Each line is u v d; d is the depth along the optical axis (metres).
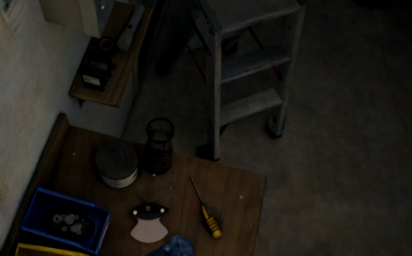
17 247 0.883
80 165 1.056
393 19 2.530
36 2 0.768
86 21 0.783
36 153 0.963
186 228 1.000
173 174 1.058
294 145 2.122
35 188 0.954
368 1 2.520
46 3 0.773
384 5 2.576
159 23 2.420
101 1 0.772
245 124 2.160
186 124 2.143
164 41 2.367
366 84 2.310
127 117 2.142
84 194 1.024
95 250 0.928
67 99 1.091
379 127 2.194
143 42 2.064
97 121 1.495
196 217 1.013
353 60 2.378
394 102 2.268
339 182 2.046
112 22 1.185
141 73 2.233
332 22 2.494
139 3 1.729
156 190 1.038
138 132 2.108
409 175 2.082
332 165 2.084
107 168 0.962
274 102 1.887
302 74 2.317
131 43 1.156
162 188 1.041
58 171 1.046
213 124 1.813
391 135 2.177
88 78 1.040
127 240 0.980
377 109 2.242
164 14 2.454
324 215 1.969
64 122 1.047
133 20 1.153
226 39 2.232
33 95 0.862
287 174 2.051
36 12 0.779
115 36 1.164
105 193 1.027
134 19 1.155
